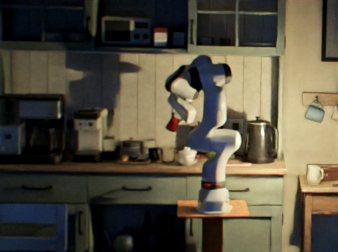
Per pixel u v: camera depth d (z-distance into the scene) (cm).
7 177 504.0
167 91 507.2
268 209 517.7
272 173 512.9
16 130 503.6
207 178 480.7
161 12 543.9
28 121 517.6
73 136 548.3
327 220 569.8
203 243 484.1
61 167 503.1
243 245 519.9
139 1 542.2
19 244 395.4
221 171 481.7
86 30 506.9
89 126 513.7
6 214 394.6
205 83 467.4
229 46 518.7
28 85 542.7
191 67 469.4
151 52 517.7
